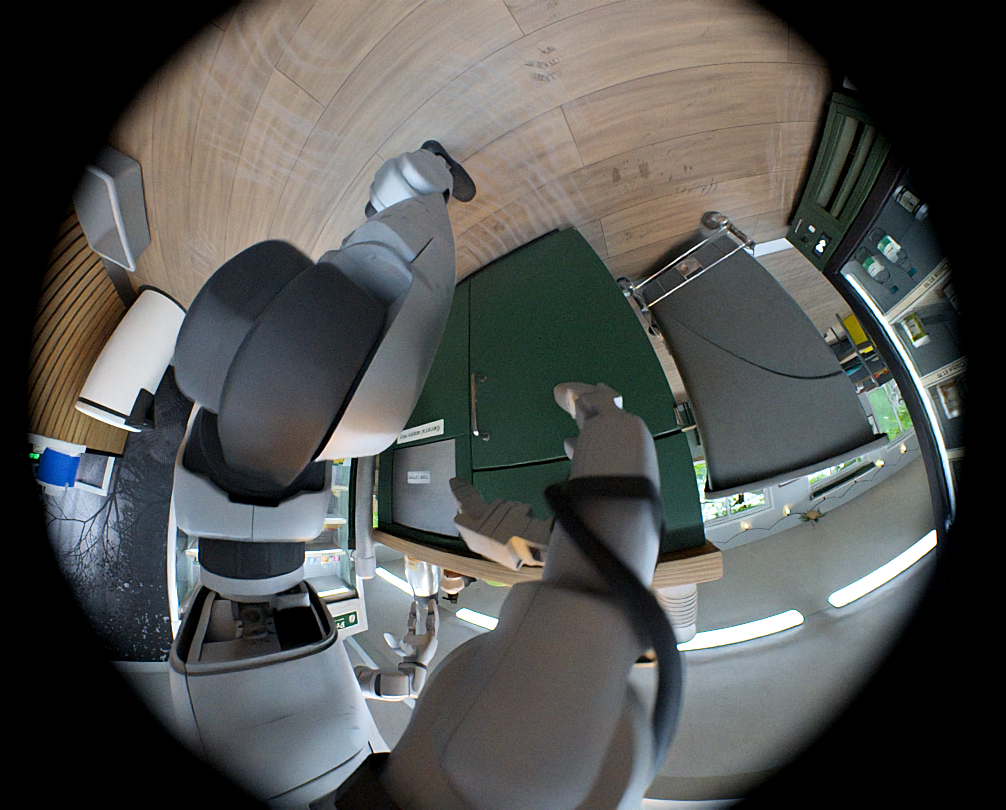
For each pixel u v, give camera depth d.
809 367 0.185
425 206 0.160
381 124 0.224
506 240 0.594
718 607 0.799
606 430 0.083
